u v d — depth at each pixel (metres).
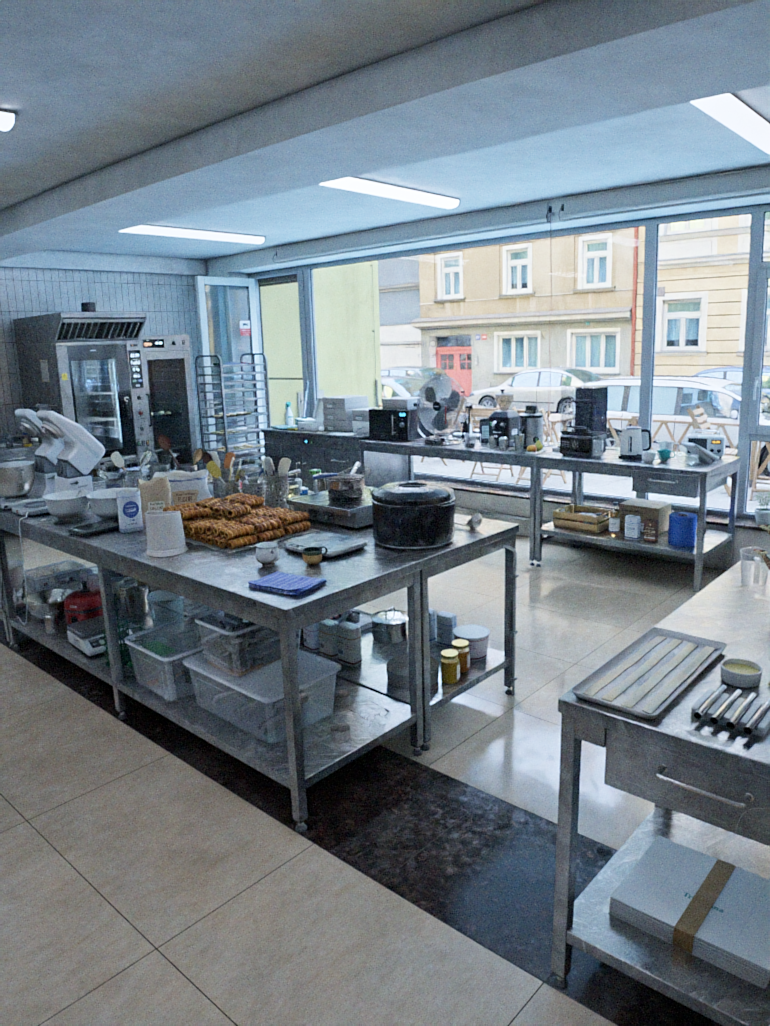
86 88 2.888
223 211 5.658
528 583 5.168
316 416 7.362
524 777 2.853
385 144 3.267
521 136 3.190
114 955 2.031
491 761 2.974
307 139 3.145
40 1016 1.829
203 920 2.162
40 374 6.855
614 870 2.041
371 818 2.632
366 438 6.622
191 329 8.634
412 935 2.087
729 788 1.475
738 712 1.551
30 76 2.722
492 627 4.389
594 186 5.124
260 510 3.453
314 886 2.297
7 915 2.183
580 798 2.705
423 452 6.092
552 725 3.238
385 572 2.710
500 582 5.210
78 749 3.143
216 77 2.846
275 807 2.712
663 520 5.216
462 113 2.847
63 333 6.539
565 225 5.714
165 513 3.047
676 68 2.387
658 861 1.991
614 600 4.772
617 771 1.647
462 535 3.198
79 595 4.015
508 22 2.367
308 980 1.940
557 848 1.801
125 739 3.220
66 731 3.298
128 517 3.416
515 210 5.769
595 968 1.944
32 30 2.327
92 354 6.803
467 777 2.868
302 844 2.500
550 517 6.222
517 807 2.667
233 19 2.336
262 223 6.273
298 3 2.243
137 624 4.053
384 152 3.405
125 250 7.537
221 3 2.219
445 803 2.707
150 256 8.046
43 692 3.691
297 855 2.445
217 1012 1.843
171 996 1.893
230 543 3.077
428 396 6.180
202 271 8.563
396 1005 1.854
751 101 3.272
